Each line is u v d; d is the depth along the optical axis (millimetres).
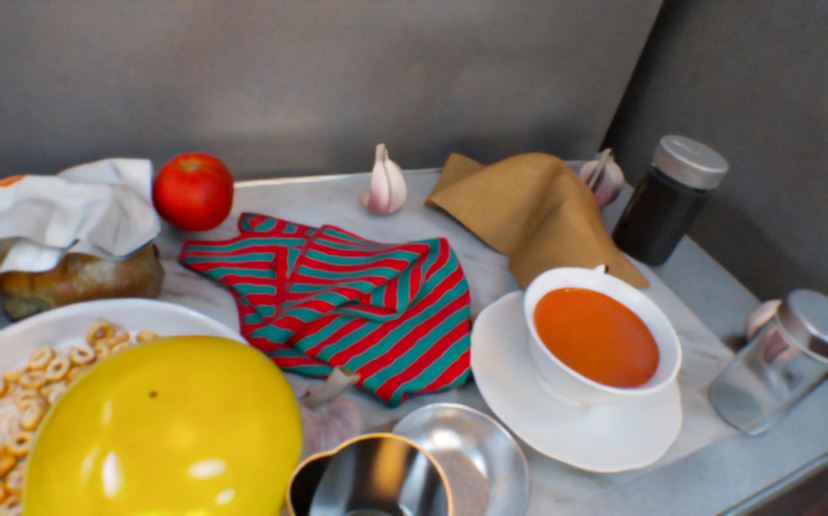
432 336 333
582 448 294
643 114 645
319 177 486
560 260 367
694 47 563
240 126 473
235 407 163
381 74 492
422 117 544
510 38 518
